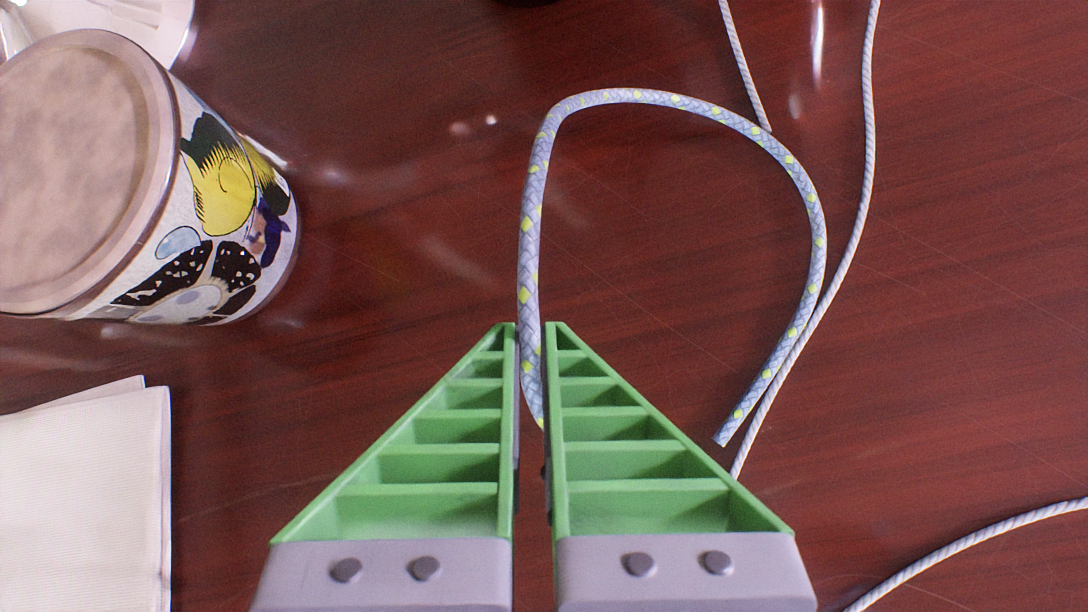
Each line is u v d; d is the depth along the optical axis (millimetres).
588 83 307
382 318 311
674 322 276
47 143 262
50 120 264
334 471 303
